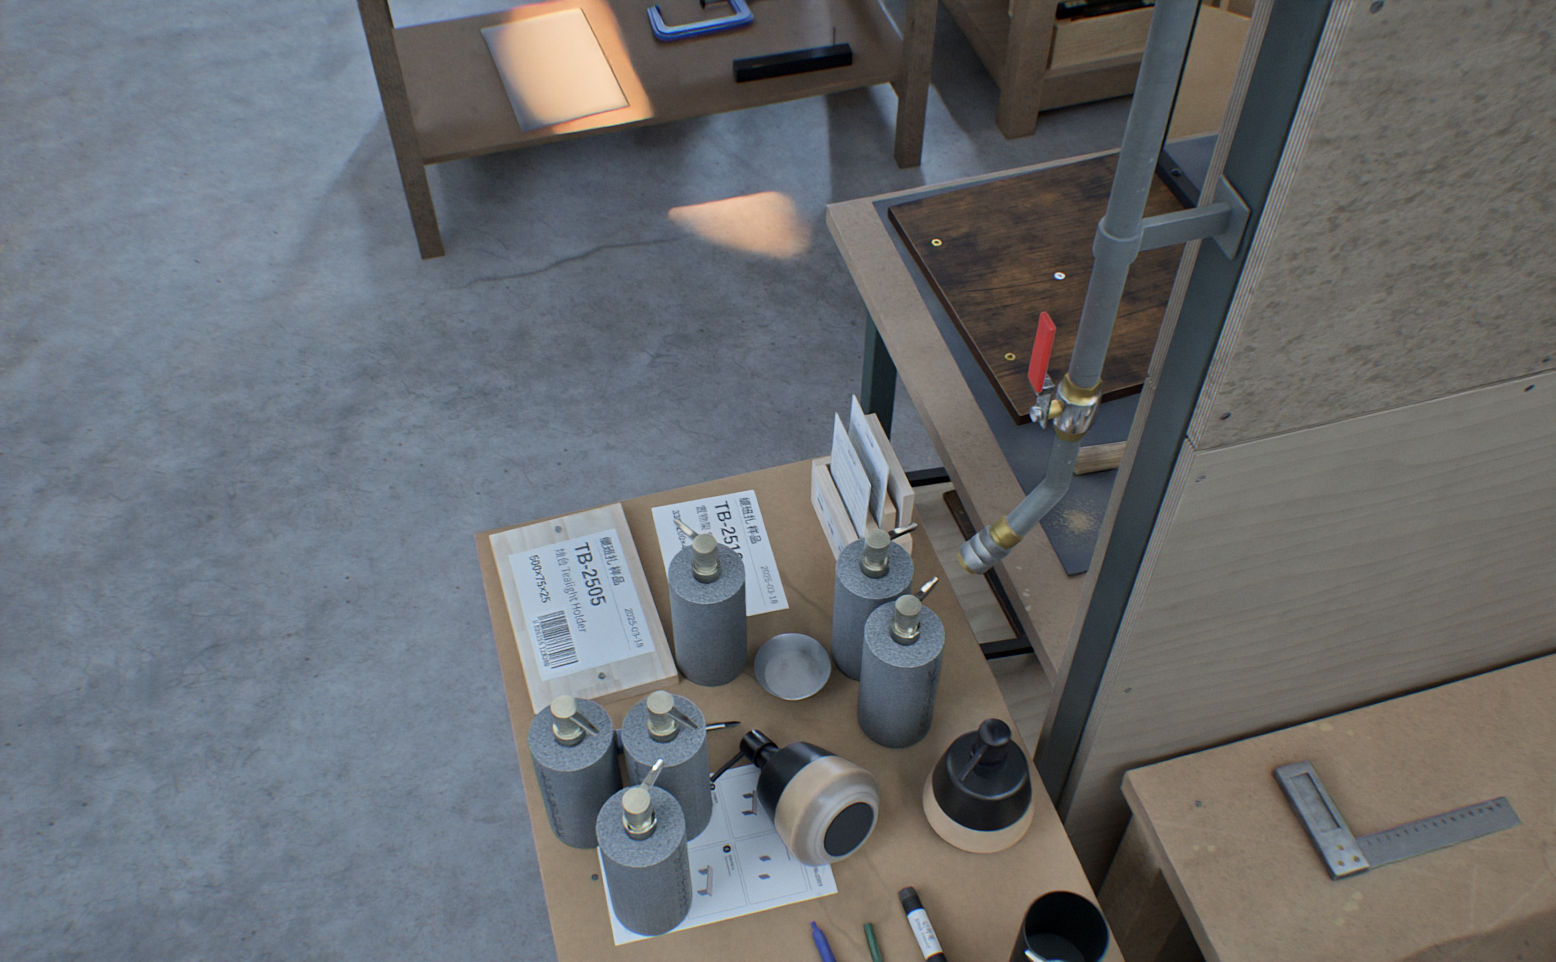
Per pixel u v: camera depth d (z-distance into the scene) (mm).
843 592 1358
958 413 1665
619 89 3050
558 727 1224
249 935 2102
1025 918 1219
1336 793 1329
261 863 2174
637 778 1262
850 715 1433
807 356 2850
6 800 2244
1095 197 1876
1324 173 807
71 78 3491
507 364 2845
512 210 3146
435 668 2392
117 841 2199
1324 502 1090
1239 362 923
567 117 2986
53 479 2666
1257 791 1332
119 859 2180
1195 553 1095
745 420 2742
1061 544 1537
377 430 2735
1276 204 827
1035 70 3150
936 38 3547
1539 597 1339
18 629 2452
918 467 2661
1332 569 1177
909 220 1852
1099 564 1200
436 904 2130
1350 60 746
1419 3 728
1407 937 1240
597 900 1313
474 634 2435
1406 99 780
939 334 1749
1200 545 1088
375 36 2625
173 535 2579
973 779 1280
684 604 1349
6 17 3676
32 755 2295
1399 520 1145
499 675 2382
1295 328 911
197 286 3000
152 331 2916
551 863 1336
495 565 1557
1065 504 1572
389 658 2406
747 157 3257
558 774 1233
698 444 2704
